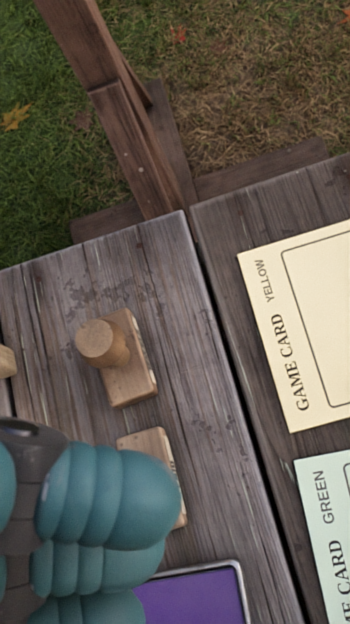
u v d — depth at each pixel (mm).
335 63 1512
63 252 493
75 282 484
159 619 395
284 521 408
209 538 414
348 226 450
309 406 421
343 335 430
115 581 91
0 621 87
